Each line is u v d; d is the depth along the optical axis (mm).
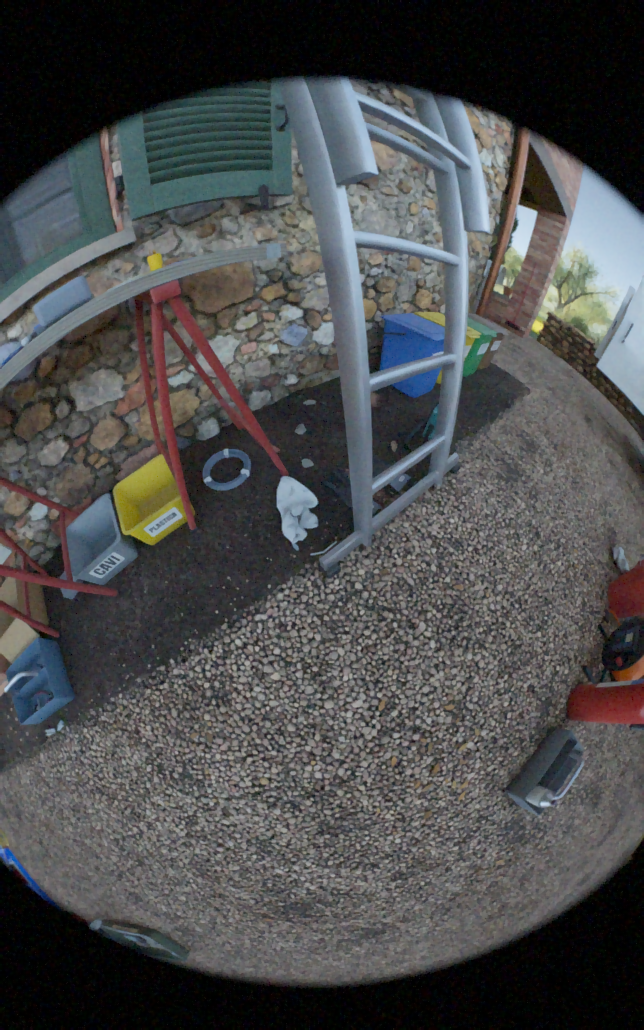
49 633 561
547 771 358
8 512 490
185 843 328
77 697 530
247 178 188
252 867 302
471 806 392
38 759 330
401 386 1188
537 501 915
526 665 609
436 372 1096
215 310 606
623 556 740
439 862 279
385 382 435
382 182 324
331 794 470
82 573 597
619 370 712
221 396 848
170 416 475
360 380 384
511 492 933
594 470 1069
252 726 567
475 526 852
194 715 570
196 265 228
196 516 862
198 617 705
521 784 365
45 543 731
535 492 943
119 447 780
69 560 575
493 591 743
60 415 496
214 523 847
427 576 767
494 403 1251
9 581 552
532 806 274
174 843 313
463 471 973
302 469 953
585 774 307
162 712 562
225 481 928
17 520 552
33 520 622
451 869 245
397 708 590
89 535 763
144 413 745
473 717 562
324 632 698
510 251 7721
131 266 319
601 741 367
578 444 1183
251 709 591
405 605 730
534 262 1257
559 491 952
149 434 829
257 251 258
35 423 430
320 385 1221
